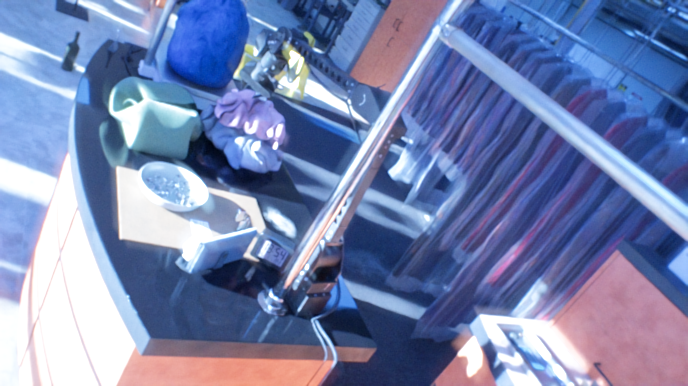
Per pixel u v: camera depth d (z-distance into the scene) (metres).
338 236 1.344
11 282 2.115
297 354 1.309
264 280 1.417
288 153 4.380
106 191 1.385
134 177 1.487
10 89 3.160
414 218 4.593
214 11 1.902
